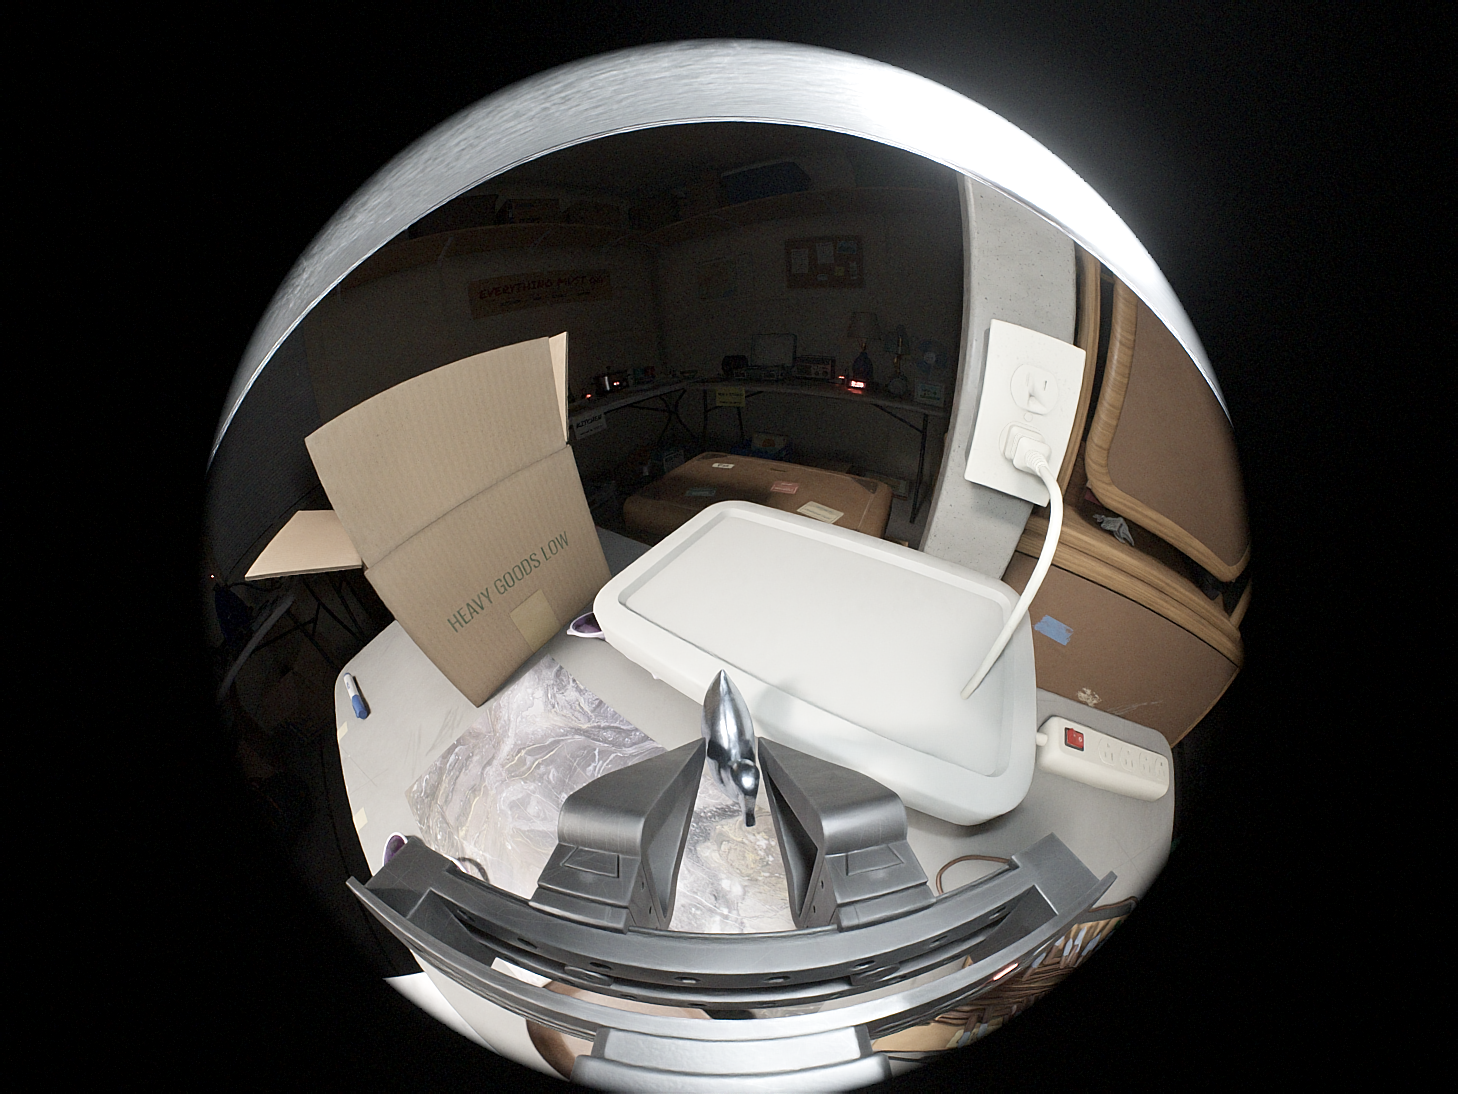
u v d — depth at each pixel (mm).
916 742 141
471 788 215
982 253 114
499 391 223
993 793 103
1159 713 191
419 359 1201
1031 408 133
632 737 272
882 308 1730
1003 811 95
